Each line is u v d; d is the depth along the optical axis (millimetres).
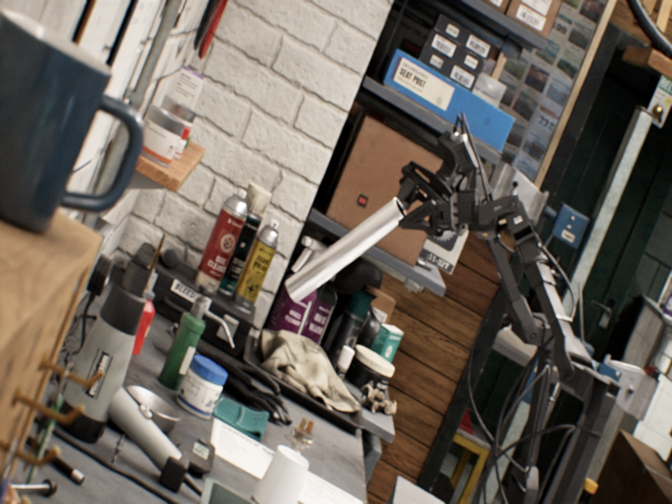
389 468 6341
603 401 2938
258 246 3650
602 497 7744
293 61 3797
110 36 2092
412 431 6327
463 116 3156
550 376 3536
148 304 3179
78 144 1068
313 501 2931
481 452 7517
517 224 3098
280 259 3841
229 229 3625
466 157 3142
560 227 5010
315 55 3797
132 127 1099
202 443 2802
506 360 9792
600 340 9752
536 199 5008
